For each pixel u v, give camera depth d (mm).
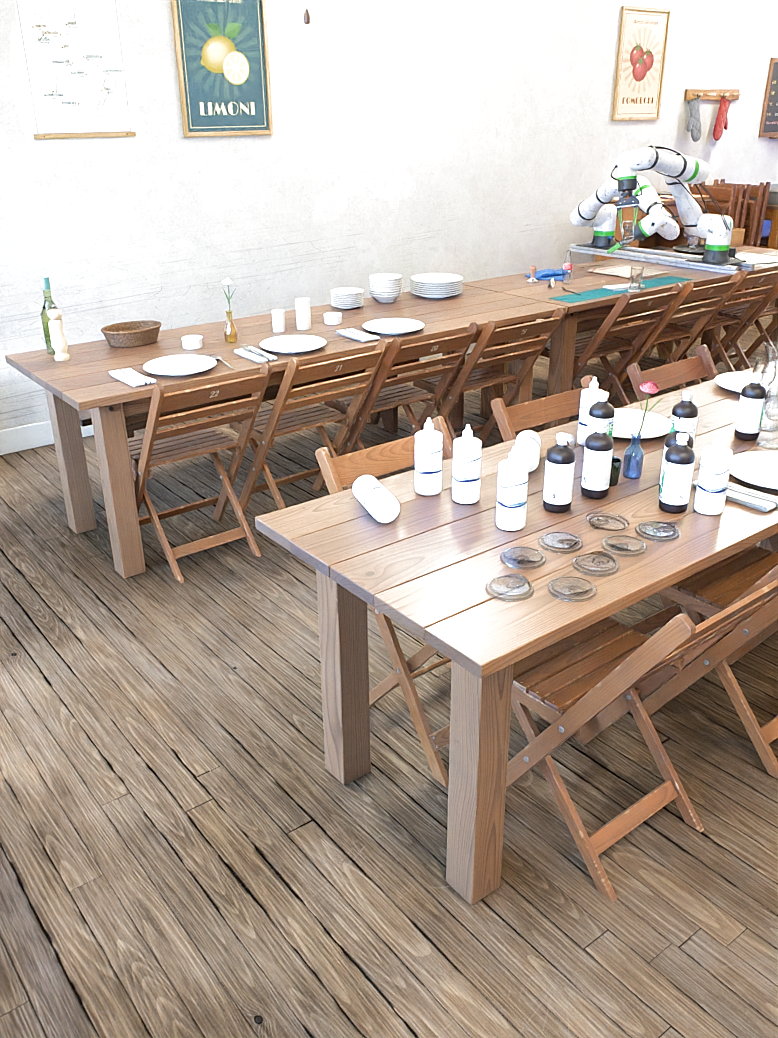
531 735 2138
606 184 5345
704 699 2765
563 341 4608
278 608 3280
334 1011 1827
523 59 6001
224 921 2029
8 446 4739
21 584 3457
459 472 2212
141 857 2203
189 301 5109
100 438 3266
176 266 4993
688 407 2435
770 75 7649
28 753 2558
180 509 3793
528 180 6385
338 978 1895
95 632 3140
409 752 2550
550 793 2395
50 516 4025
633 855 2197
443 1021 1805
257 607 3287
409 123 5618
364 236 5690
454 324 4056
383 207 5706
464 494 2230
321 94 5187
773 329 5882
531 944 1968
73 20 4274
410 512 2206
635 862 2177
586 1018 1809
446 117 5774
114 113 4525
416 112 5623
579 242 6918
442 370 3954
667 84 6936
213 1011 1829
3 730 2653
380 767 2493
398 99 5512
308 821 2308
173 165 4797
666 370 3342
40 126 4337
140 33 4479
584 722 1922
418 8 5389
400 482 2381
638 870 2155
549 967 1916
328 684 2339
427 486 2280
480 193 6155
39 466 4580
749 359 6356
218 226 5067
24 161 4348
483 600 1815
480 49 5762
